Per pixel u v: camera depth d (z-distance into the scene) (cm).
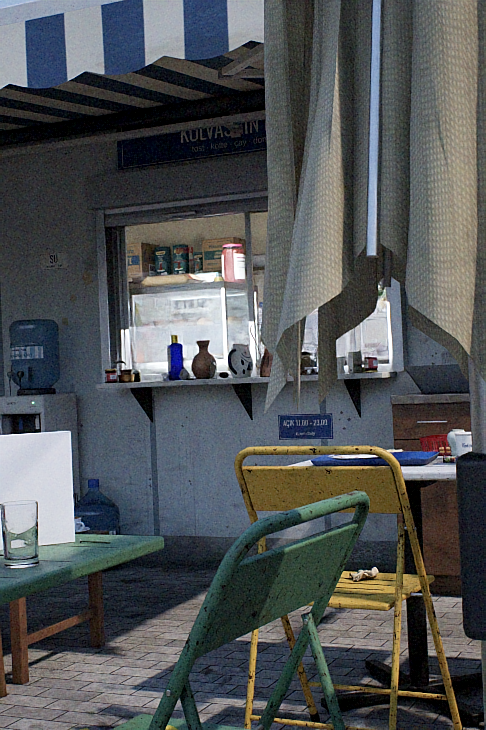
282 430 568.1
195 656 136.6
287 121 100.5
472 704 328.7
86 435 618.0
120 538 198.9
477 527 103.4
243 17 330.5
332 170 92.2
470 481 103.7
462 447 314.0
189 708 139.4
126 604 496.1
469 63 86.6
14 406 591.0
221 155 581.5
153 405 599.8
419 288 86.9
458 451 315.6
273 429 570.6
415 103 88.6
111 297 609.8
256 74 457.3
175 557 595.0
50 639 434.9
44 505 194.6
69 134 609.9
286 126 100.5
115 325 608.9
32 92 513.9
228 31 332.4
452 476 298.3
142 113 586.5
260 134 572.1
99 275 603.8
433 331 130.0
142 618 465.8
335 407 556.3
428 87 87.1
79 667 390.5
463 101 86.3
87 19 353.6
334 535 163.2
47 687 366.7
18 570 169.5
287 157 100.7
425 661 336.2
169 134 594.3
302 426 563.5
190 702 139.6
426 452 342.1
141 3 345.2
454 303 85.3
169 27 340.9
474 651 389.2
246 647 408.8
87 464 617.9
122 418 608.2
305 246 92.5
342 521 555.2
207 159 585.3
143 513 603.1
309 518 148.5
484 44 86.6
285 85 100.3
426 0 87.2
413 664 336.3
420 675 335.5
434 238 86.2
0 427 595.4
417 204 87.8
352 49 94.8
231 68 441.9
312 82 99.5
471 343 86.4
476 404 104.7
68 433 197.0
